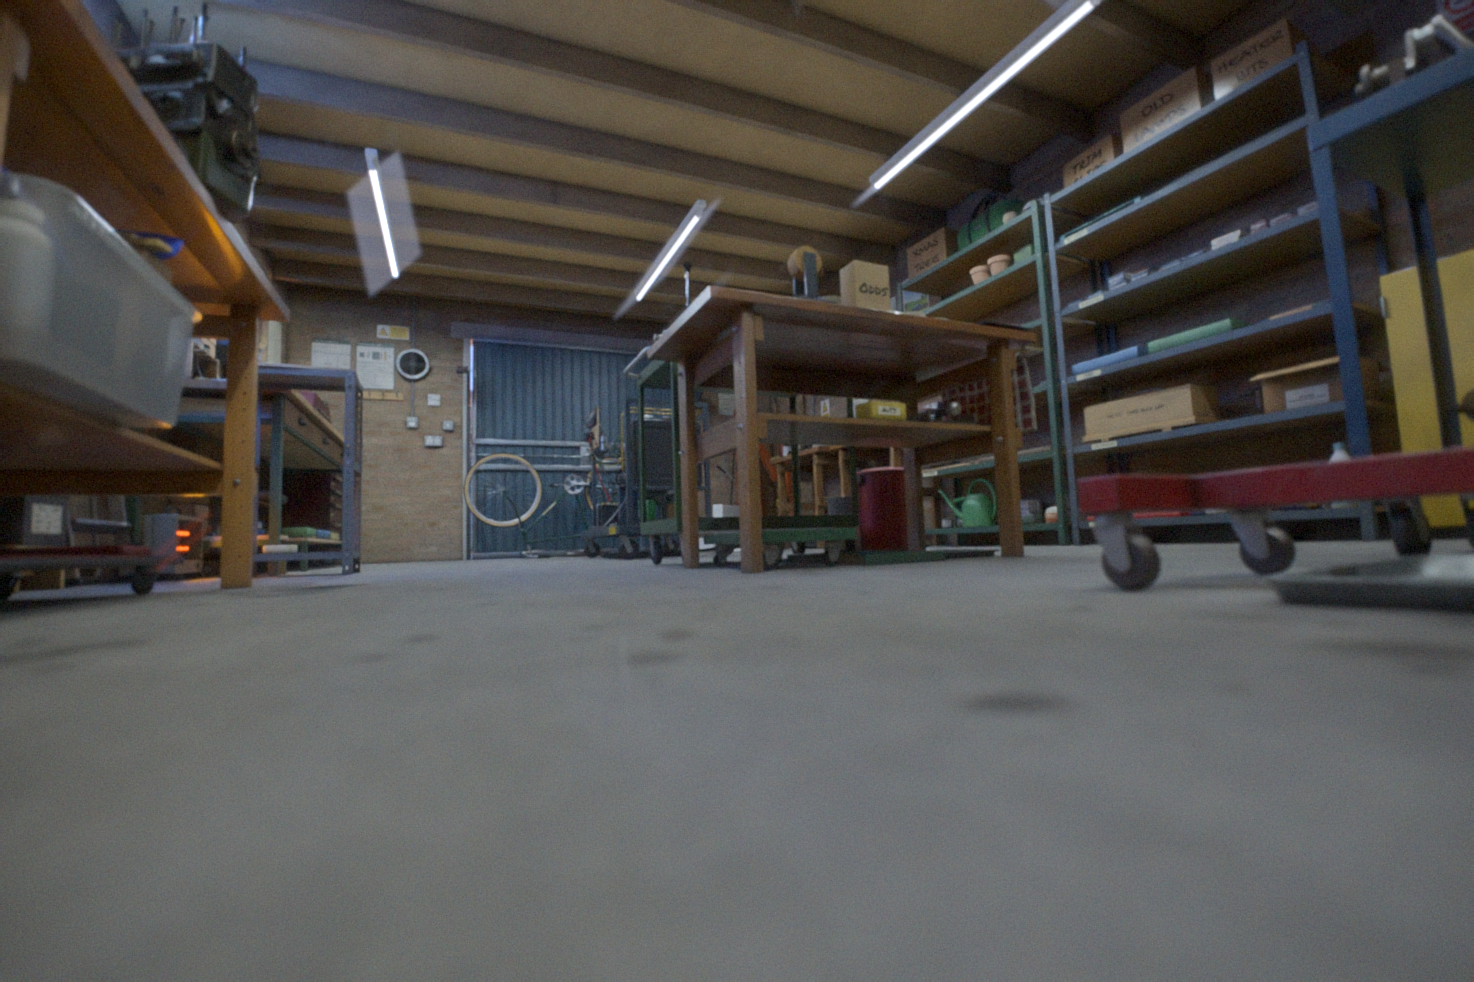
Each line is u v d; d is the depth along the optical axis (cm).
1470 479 62.5
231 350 181.6
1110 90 334.9
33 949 12.9
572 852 17.4
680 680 39.3
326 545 466.6
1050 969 11.8
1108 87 332.5
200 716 33.1
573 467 621.7
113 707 35.3
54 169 114.3
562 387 626.5
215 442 332.1
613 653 50.0
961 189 432.7
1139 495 83.3
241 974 12.3
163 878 16.1
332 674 44.3
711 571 186.6
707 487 397.7
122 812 20.4
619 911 14.4
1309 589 59.6
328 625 75.6
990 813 18.8
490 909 14.6
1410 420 198.6
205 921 14.1
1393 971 11.0
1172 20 286.6
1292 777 20.1
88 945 13.1
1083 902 14.0
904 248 506.4
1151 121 283.8
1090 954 12.2
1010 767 22.5
